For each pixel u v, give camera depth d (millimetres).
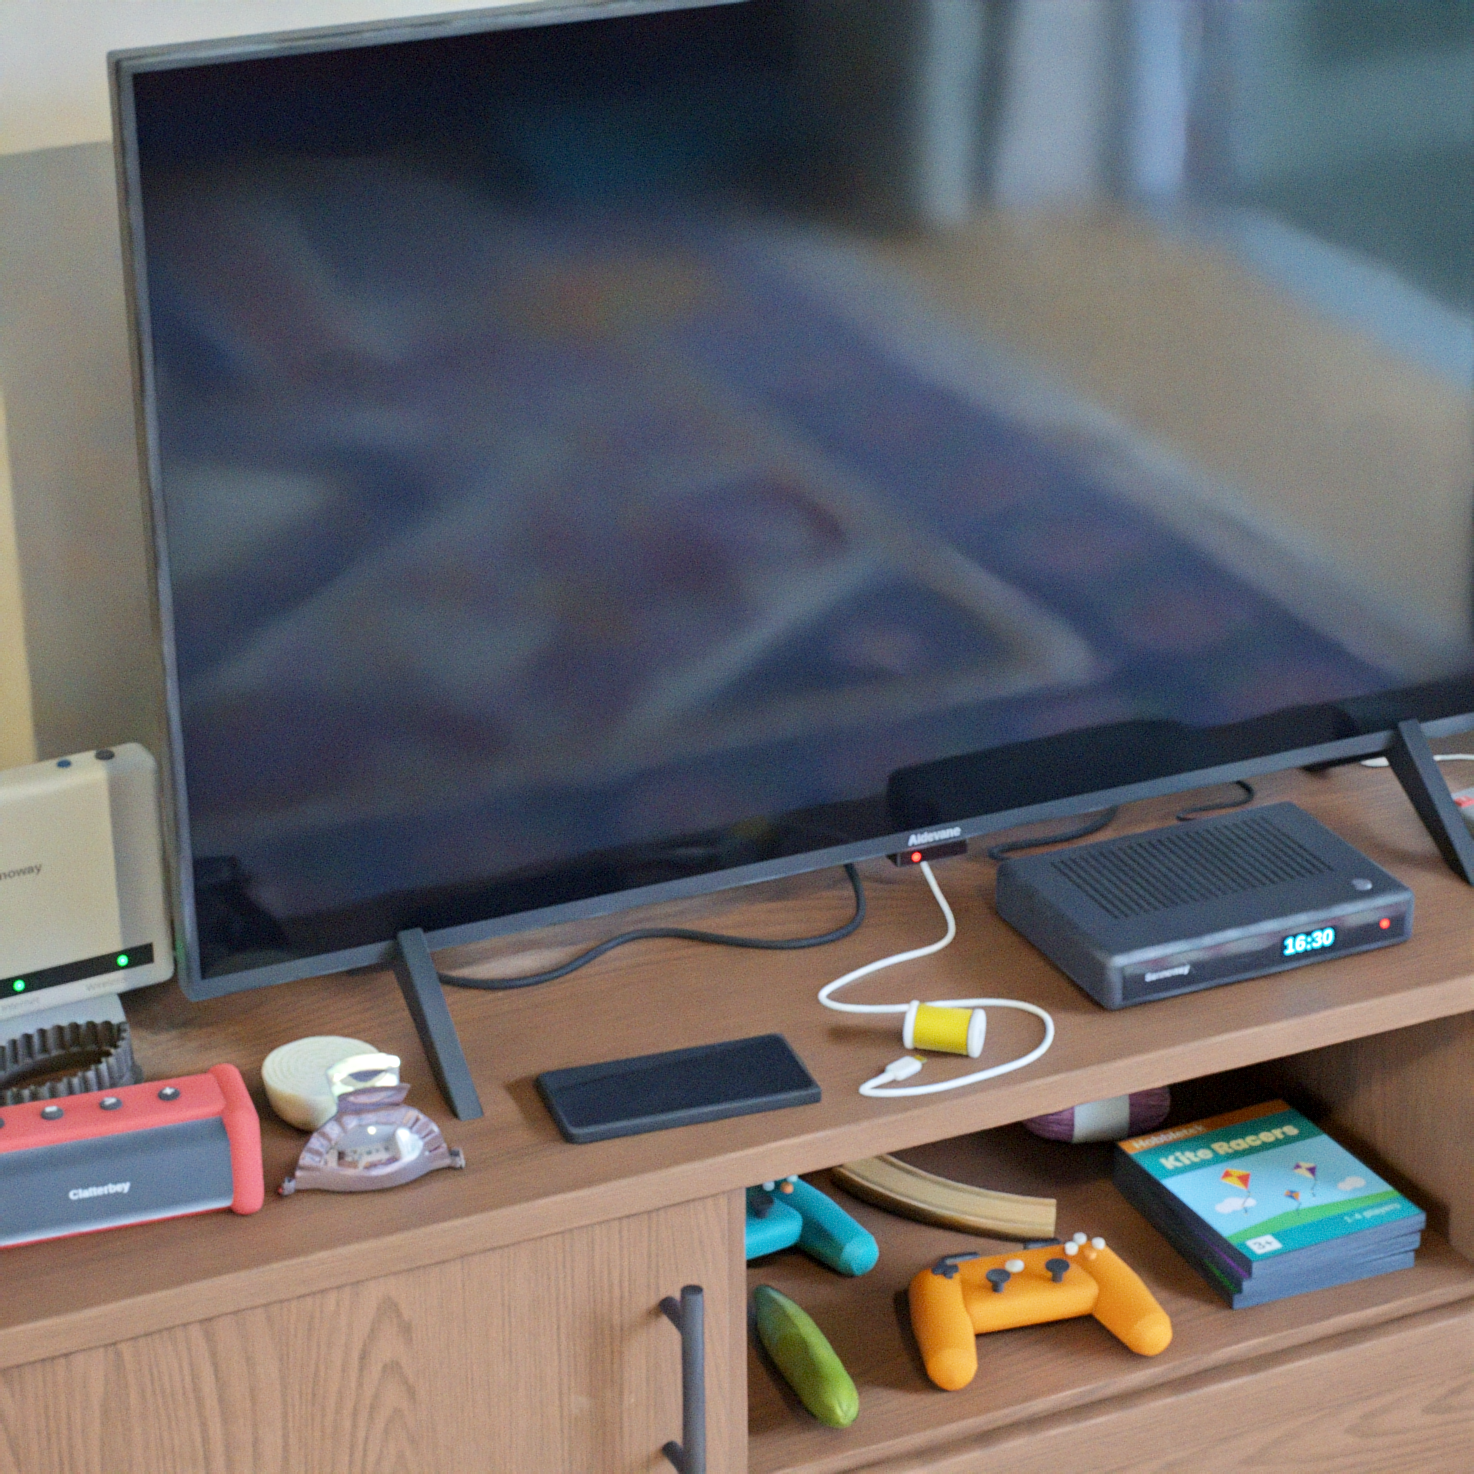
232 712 2156
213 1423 2109
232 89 2017
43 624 2353
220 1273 2064
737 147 2154
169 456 2081
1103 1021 2311
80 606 2359
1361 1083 2615
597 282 2149
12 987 2284
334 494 2131
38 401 2297
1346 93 2311
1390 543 2457
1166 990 2319
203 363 2069
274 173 2044
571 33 2085
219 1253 2082
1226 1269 2485
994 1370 2417
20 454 2305
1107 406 2325
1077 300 2287
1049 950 2366
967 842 2409
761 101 2149
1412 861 2504
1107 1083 2269
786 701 2309
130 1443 2091
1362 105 2319
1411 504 2452
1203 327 2332
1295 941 2347
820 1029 2304
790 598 2282
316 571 2145
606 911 2314
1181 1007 2326
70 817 2262
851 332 2230
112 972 2313
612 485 2203
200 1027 2313
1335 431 2404
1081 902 2362
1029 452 2314
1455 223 2382
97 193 2263
